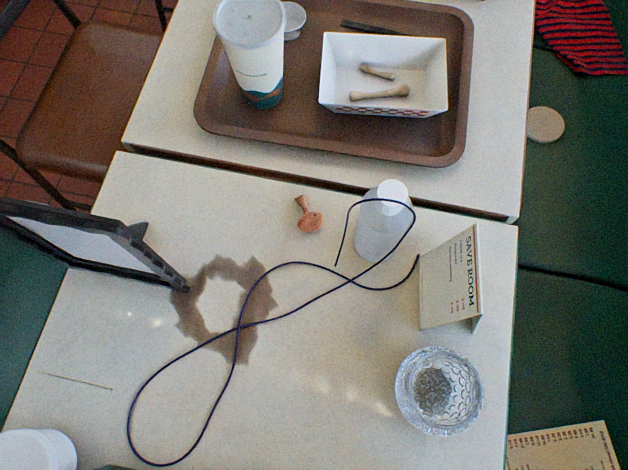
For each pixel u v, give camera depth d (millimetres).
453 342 591
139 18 1734
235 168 688
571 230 945
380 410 563
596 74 1082
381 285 616
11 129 1567
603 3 1151
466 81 703
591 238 943
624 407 839
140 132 697
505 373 578
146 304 607
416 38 695
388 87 721
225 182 668
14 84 1630
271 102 697
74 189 1491
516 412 828
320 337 593
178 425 556
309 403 565
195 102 689
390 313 603
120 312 603
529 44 755
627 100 1069
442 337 593
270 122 700
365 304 607
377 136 692
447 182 669
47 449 487
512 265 626
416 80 726
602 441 807
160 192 662
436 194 662
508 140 693
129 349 587
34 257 900
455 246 534
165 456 545
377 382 574
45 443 490
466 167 677
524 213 961
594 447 804
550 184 983
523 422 822
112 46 1078
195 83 727
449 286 534
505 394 569
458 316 505
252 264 626
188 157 687
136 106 713
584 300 897
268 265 625
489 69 738
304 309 605
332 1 764
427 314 578
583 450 803
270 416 560
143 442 550
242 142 691
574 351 863
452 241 542
